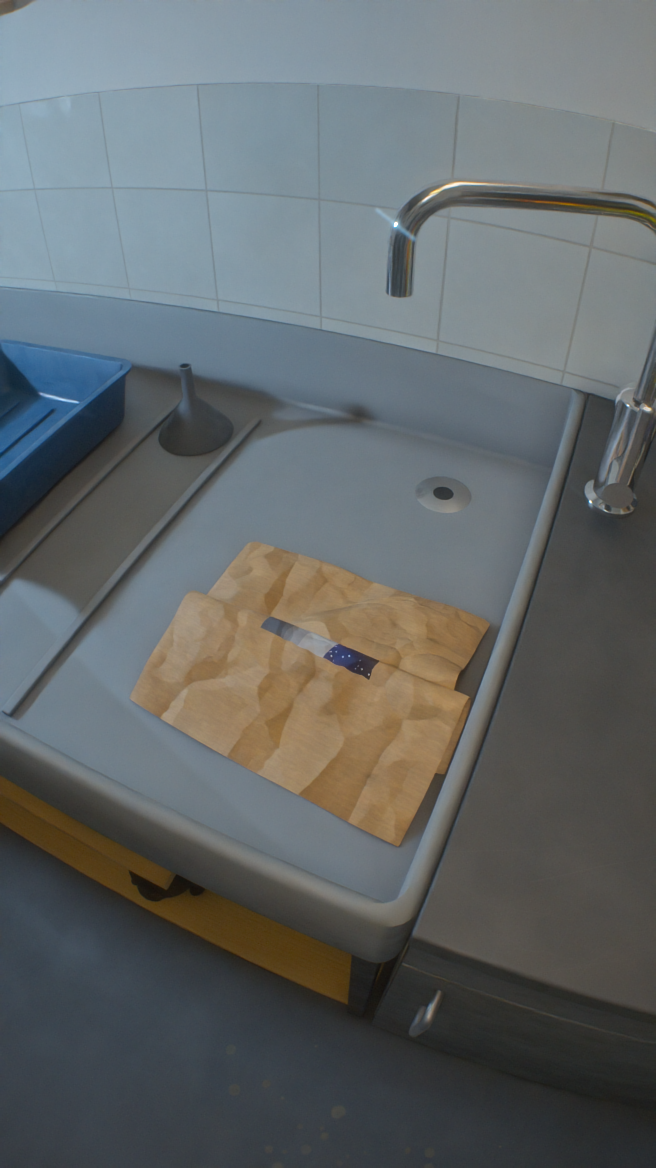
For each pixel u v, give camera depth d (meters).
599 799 0.394
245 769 0.538
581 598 0.505
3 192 0.804
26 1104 0.902
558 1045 0.565
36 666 0.595
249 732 0.551
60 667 0.602
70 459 0.778
